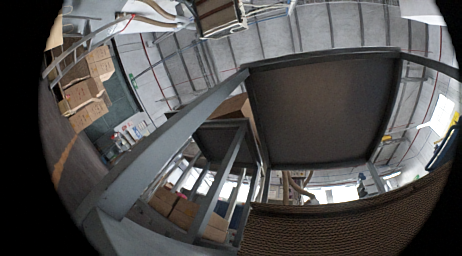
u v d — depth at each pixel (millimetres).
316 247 77
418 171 2510
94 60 1076
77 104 634
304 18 4408
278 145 845
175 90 7171
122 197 70
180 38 5599
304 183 2601
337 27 4041
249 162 1040
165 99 5385
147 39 5189
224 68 6161
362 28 3471
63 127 322
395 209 61
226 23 1687
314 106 633
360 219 82
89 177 342
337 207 108
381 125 540
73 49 318
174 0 1371
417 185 58
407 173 3409
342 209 103
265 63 590
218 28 1779
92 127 2492
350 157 741
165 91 6527
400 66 339
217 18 1697
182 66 6374
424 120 2704
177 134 169
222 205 873
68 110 458
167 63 6380
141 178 100
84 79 723
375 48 391
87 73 713
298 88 609
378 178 511
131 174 90
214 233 398
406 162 3759
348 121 615
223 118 888
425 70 2348
